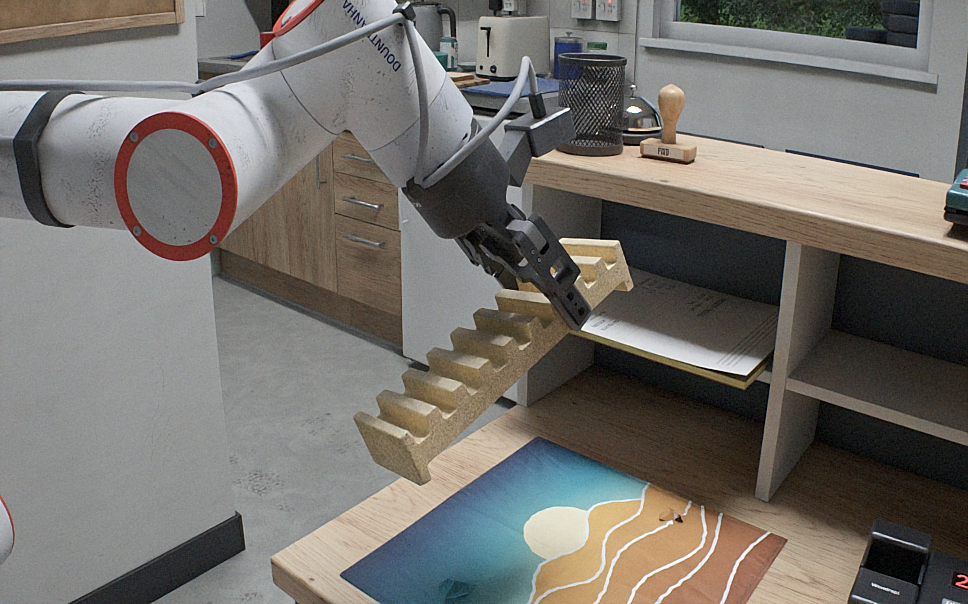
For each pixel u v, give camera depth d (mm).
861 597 663
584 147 955
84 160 474
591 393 1100
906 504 852
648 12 2772
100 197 481
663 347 874
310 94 559
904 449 914
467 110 609
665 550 794
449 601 724
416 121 579
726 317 950
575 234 1080
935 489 875
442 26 3142
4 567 1521
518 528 826
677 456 956
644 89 2847
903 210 777
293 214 3335
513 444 979
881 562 722
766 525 829
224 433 1942
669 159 942
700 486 898
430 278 2847
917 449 904
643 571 764
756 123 2613
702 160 957
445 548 794
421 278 2875
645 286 1042
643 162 936
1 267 1437
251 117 520
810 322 866
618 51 2869
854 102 2392
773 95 2555
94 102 490
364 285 3140
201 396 1870
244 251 3625
